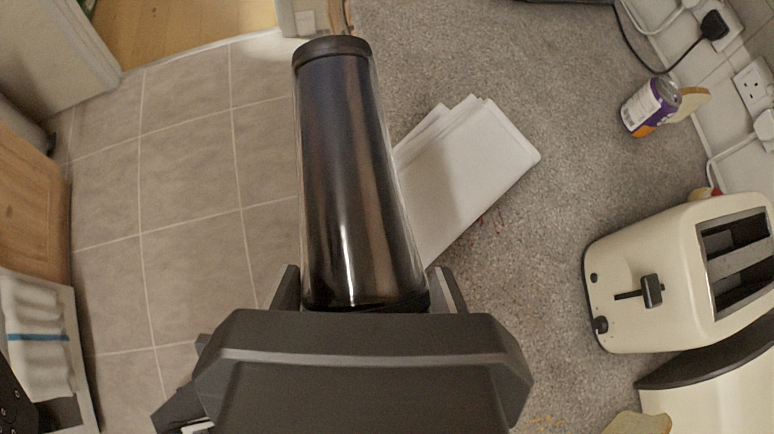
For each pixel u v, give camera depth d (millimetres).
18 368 672
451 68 561
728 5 414
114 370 1187
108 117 1443
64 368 887
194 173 1417
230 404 97
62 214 1262
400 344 123
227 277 1333
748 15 387
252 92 1527
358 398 104
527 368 129
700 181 567
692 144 587
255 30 1615
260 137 1479
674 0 542
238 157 1450
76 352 1065
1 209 810
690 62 568
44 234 1057
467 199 454
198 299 1301
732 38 437
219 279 1328
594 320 449
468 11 599
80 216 1319
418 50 564
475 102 486
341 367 115
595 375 464
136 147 1420
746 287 372
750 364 325
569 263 501
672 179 558
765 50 381
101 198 1349
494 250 495
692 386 372
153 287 1291
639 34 647
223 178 1423
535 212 514
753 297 311
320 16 1554
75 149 1389
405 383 111
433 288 201
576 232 513
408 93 542
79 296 1238
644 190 544
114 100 1467
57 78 1229
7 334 679
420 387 109
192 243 1349
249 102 1514
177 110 1479
